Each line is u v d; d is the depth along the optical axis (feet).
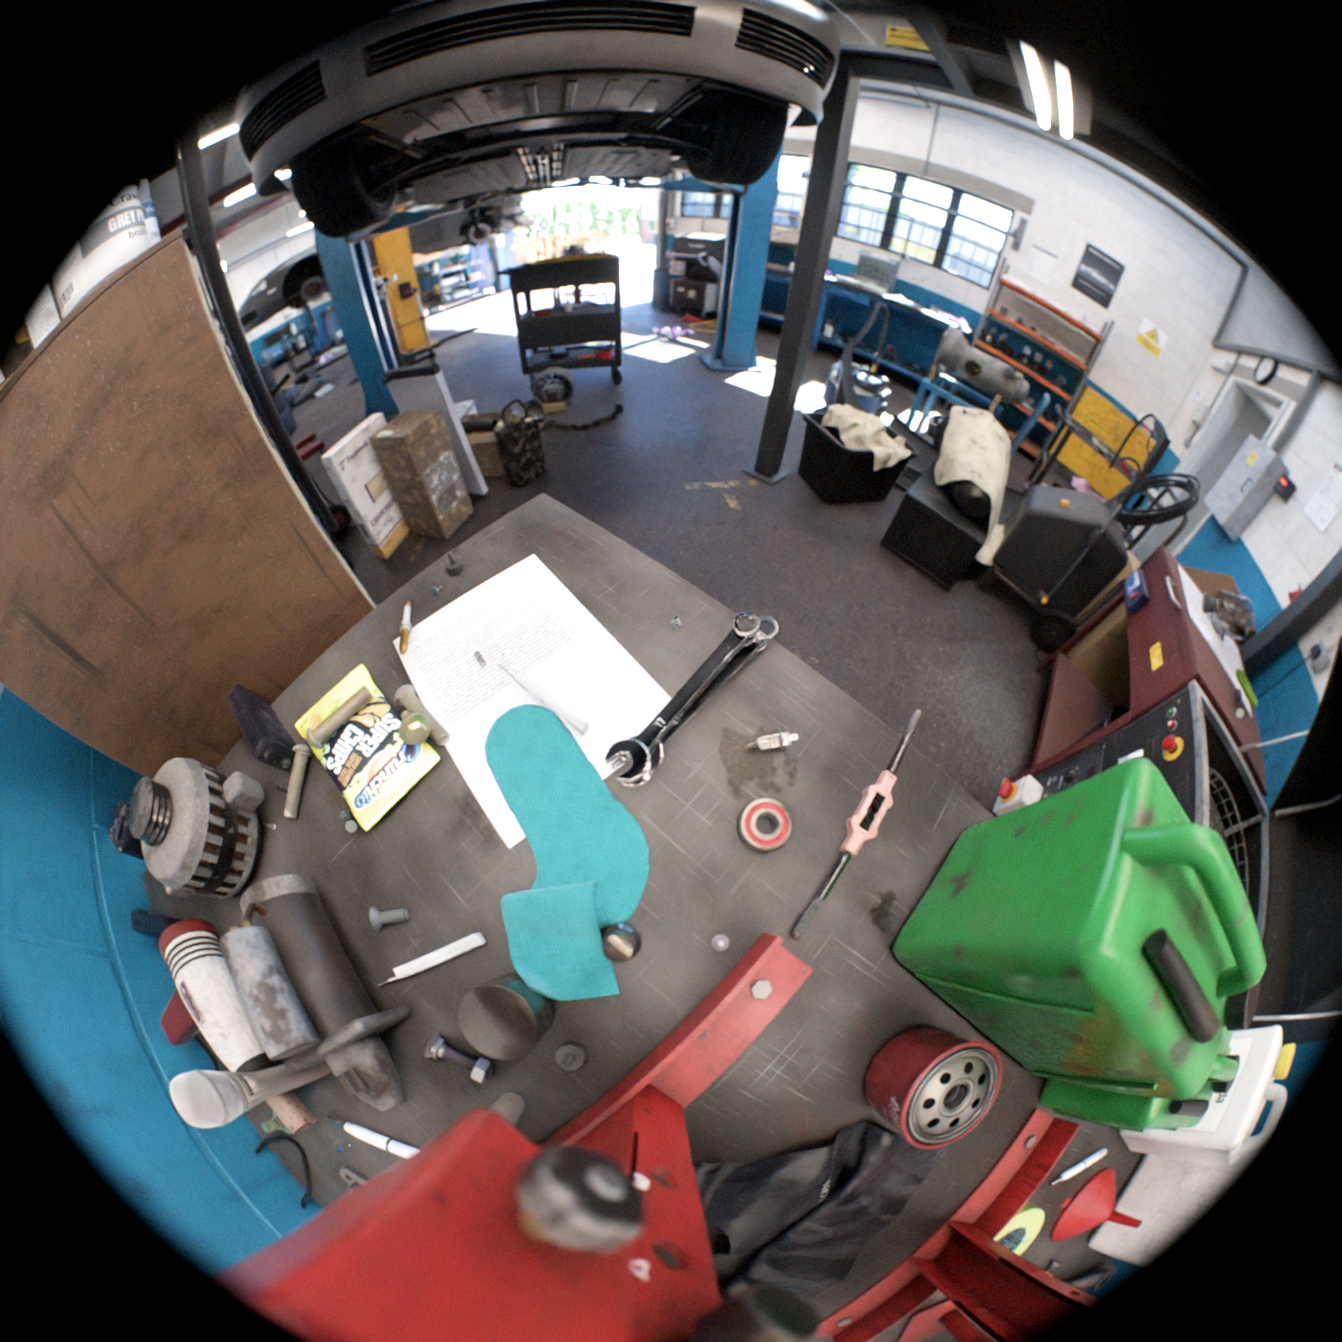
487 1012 0.751
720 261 10.096
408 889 1.040
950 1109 0.553
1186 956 0.283
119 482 0.382
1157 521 2.548
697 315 12.800
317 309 12.934
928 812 1.218
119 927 0.526
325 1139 0.532
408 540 5.512
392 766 1.142
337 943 0.848
